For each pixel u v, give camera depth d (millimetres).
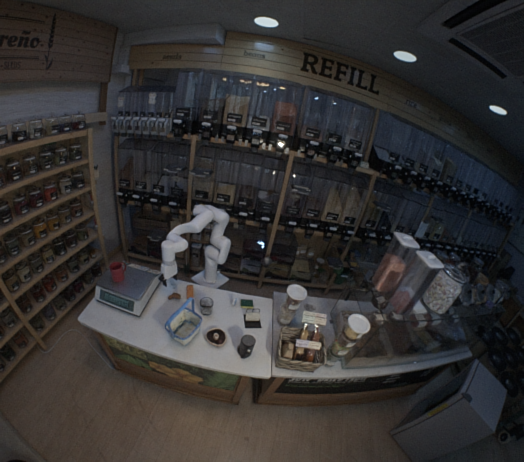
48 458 417
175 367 1076
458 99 1435
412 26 762
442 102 1746
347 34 1238
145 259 2513
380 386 1136
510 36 283
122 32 1566
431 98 1752
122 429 900
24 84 882
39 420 634
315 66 1770
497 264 2499
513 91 641
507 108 895
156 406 1159
